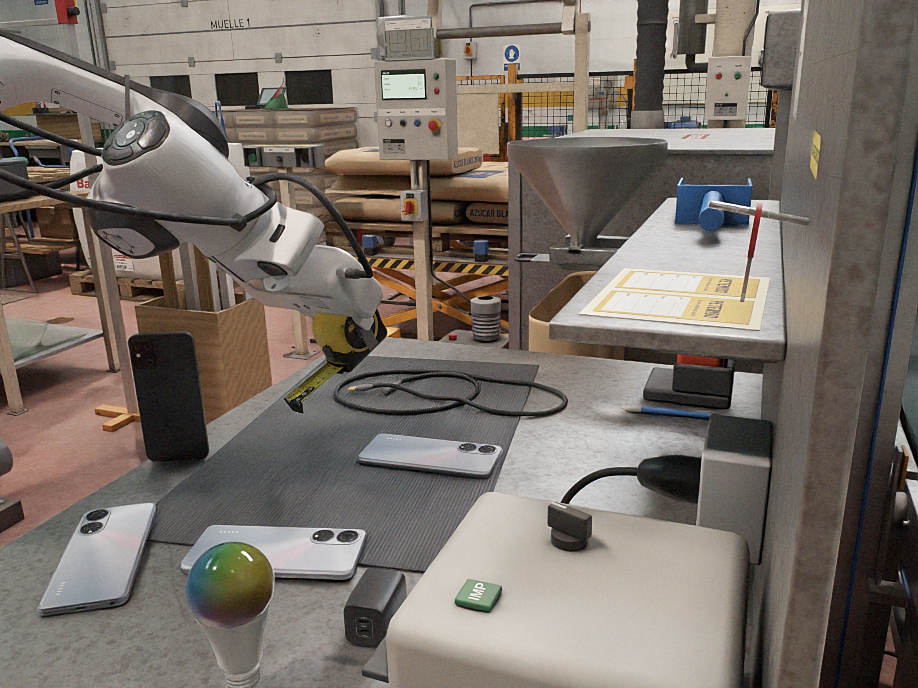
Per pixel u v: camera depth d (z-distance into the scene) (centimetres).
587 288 64.1
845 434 26.8
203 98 754.7
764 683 38.8
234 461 94.4
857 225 24.7
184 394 93.0
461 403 109.4
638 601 43.7
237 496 86.1
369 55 679.0
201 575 52.8
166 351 91.2
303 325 394.1
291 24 697.5
